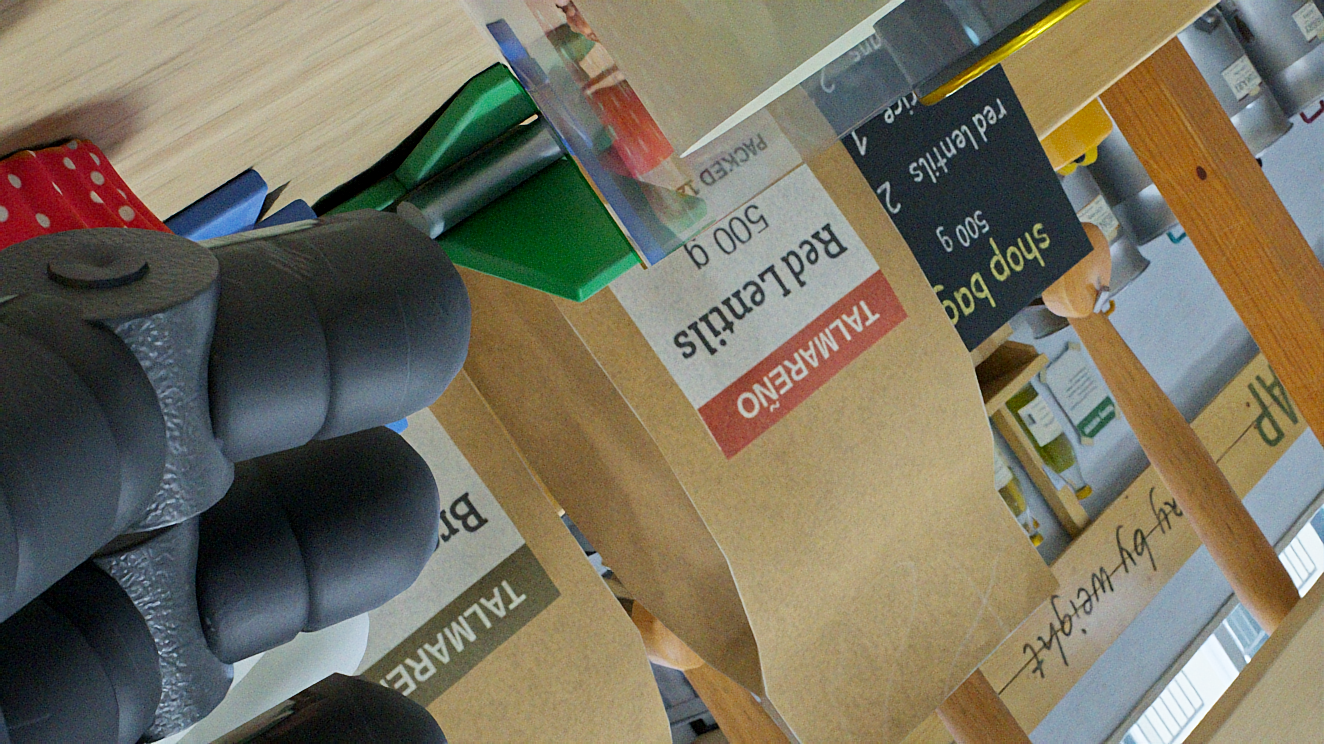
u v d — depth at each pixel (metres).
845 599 0.603
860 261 0.601
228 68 0.218
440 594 0.508
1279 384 4.755
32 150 0.194
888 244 0.609
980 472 0.639
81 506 0.118
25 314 0.120
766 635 0.580
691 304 0.566
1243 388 4.679
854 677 0.608
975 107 0.739
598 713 0.533
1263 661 0.971
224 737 0.155
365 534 0.149
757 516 0.569
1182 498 1.028
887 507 0.606
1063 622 4.186
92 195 0.195
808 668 0.600
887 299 0.604
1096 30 0.863
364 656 0.491
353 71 0.271
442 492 0.516
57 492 0.116
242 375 0.129
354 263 0.134
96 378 0.120
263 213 0.344
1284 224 0.993
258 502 0.145
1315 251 5.070
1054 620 4.173
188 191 0.274
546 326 0.558
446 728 0.501
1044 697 4.109
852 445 0.590
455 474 0.519
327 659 0.203
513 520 0.526
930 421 0.612
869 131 0.708
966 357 0.622
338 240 0.135
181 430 0.128
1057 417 4.417
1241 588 1.037
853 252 0.600
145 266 0.127
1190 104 0.974
